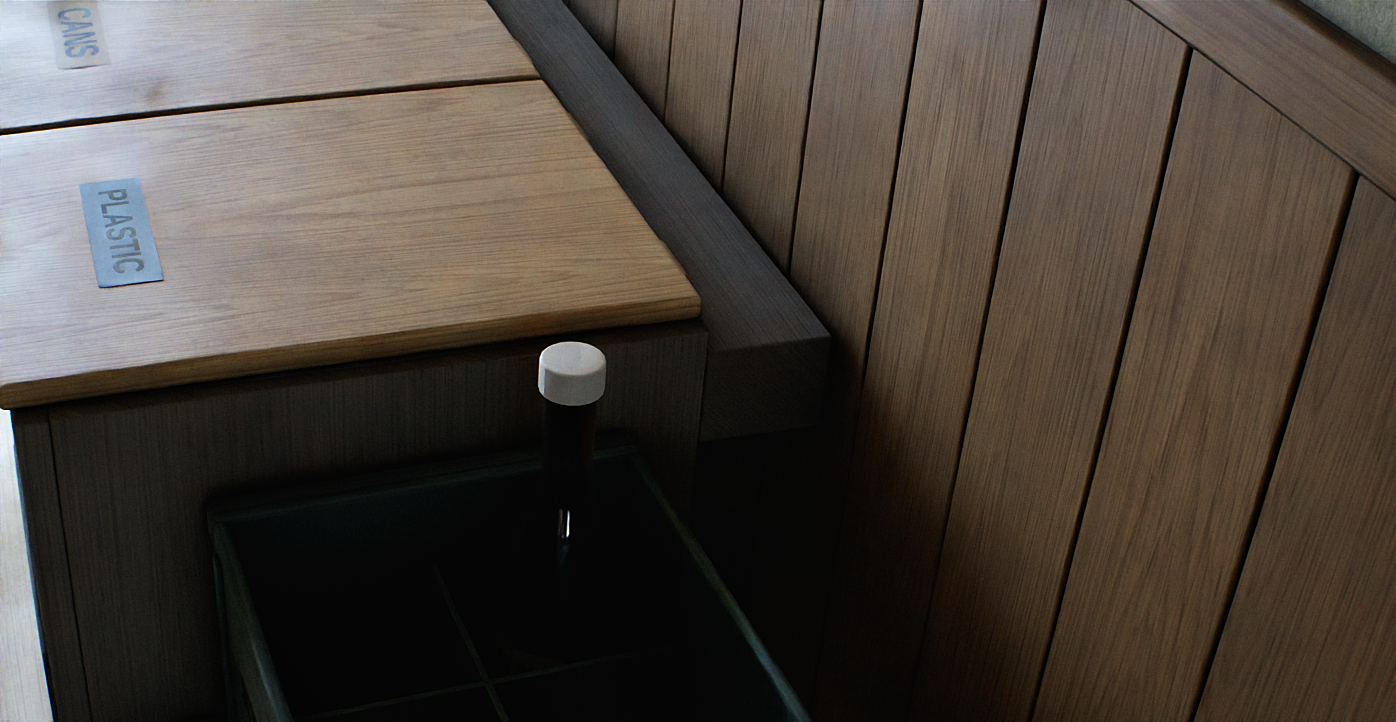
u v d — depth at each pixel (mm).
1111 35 771
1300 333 687
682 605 975
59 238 1009
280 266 1005
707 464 1300
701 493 1320
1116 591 835
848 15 996
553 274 1025
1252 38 675
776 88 1099
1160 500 792
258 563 957
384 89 1202
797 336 1052
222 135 1127
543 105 1200
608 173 1130
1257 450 723
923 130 939
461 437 999
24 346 918
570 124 1180
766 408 1068
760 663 891
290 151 1116
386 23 1289
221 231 1030
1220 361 737
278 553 958
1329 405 678
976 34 875
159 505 949
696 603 955
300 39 1255
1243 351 722
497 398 993
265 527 946
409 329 965
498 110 1188
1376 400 652
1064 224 830
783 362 1053
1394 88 610
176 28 1256
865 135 1000
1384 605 664
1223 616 763
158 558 967
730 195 1190
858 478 1074
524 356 985
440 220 1062
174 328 945
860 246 1027
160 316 953
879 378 1030
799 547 1170
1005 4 846
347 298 984
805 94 1063
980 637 964
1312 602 704
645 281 1028
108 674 997
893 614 1057
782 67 1086
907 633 1044
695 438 1061
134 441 921
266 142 1124
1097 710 865
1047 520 884
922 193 951
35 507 920
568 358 902
